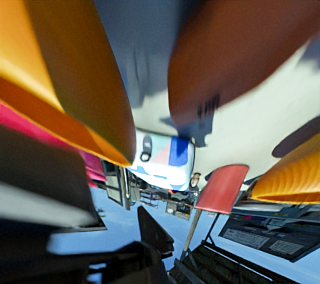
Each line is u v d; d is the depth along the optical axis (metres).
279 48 0.056
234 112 0.102
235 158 0.161
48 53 0.054
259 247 2.240
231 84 0.064
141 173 0.182
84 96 0.061
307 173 0.097
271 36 0.054
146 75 0.094
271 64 0.059
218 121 0.110
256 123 0.110
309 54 0.078
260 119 0.107
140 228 0.114
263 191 0.122
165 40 0.078
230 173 0.178
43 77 0.056
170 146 0.139
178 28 0.074
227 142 0.133
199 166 0.202
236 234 2.474
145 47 0.083
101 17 0.083
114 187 1.944
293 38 0.055
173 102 0.080
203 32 0.062
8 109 0.127
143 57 0.087
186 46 0.067
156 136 0.141
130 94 0.111
